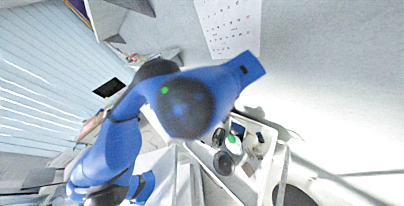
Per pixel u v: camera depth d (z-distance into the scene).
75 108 1.936
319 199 0.728
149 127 2.100
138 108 0.237
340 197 0.701
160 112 0.094
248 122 0.594
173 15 0.410
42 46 1.532
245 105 0.587
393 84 0.199
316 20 0.198
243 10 0.255
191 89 0.078
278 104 0.424
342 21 0.181
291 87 0.333
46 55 1.571
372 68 0.200
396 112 0.226
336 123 0.331
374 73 0.204
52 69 1.643
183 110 0.083
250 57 0.171
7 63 1.366
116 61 2.232
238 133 0.526
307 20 0.205
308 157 0.592
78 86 1.899
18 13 1.351
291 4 0.202
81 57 1.846
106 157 0.193
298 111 0.388
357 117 0.281
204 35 0.391
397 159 0.299
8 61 1.375
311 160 0.597
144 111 1.057
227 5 0.268
